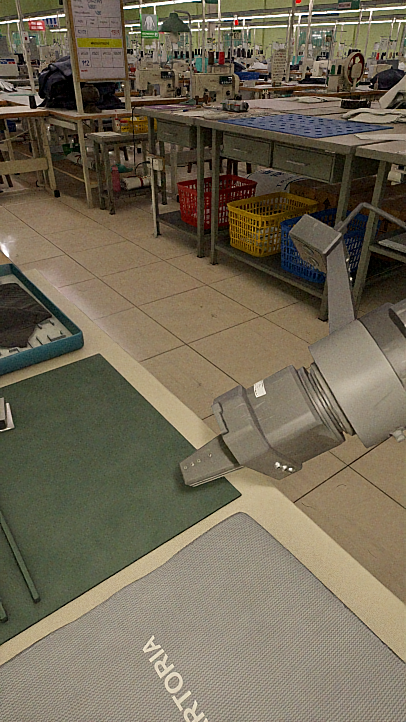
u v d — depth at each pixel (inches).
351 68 241.06
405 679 12.74
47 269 119.38
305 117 103.87
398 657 13.36
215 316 98.72
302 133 83.60
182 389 77.39
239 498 19.53
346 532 54.54
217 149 106.73
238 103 113.37
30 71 219.98
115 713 12.02
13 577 16.43
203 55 366.20
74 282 112.78
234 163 173.45
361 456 64.87
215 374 81.03
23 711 12.09
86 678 12.67
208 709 12.21
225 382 79.09
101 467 20.79
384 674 12.88
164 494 19.54
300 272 100.14
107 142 147.29
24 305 33.20
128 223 151.38
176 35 110.97
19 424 23.14
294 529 18.28
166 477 20.32
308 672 13.13
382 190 77.37
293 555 16.00
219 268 120.50
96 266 121.18
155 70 200.11
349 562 17.11
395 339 11.85
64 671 12.80
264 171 148.86
